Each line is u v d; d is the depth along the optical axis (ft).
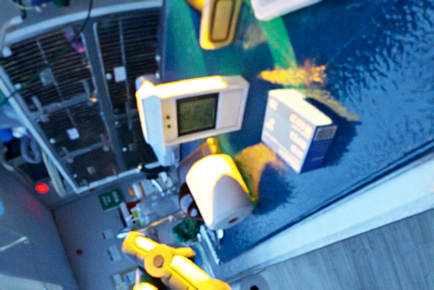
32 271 8.386
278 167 0.902
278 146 0.710
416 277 3.333
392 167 0.501
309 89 0.593
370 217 0.719
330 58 0.482
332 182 0.695
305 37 0.502
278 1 0.427
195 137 0.939
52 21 2.784
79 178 8.692
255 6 0.487
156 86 1.574
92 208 13.795
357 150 0.563
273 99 0.623
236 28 0.690
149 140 0.899
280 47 0.590
